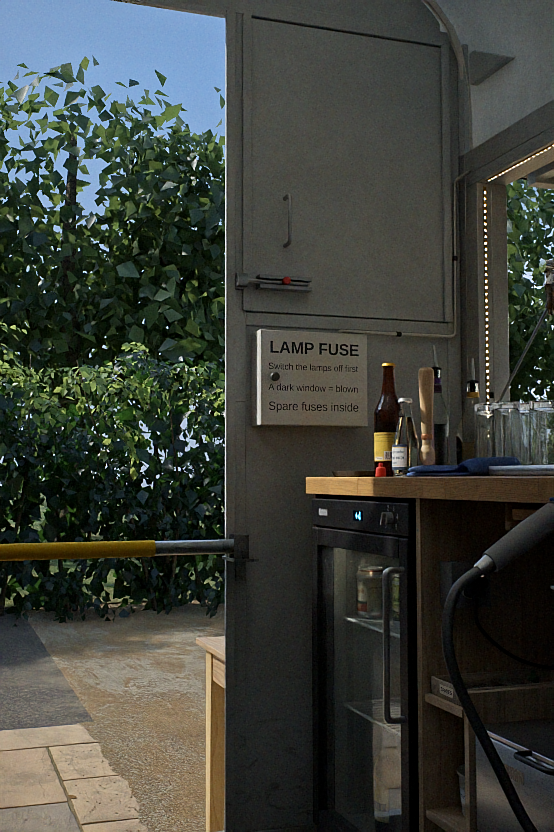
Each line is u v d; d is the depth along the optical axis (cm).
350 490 211.8
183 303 2062.9
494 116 259.4
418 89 264.9
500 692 171.7
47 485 999.6
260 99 249.7
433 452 209.0
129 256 2194.6
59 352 1815.2
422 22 267.4
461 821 175.9
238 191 246.0
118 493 949.5
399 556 190.3
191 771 459.7
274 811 240.7
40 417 922.2
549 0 232.6
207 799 345.9
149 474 1040.3
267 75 250.7
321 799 228.2
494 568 126.4
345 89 257.8
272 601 243.5
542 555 193.9
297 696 244.3
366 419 246.4
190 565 1074.9
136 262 2172.5
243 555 229.1
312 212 252.7
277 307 248.1
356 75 259.1
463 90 265.8
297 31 254.2
